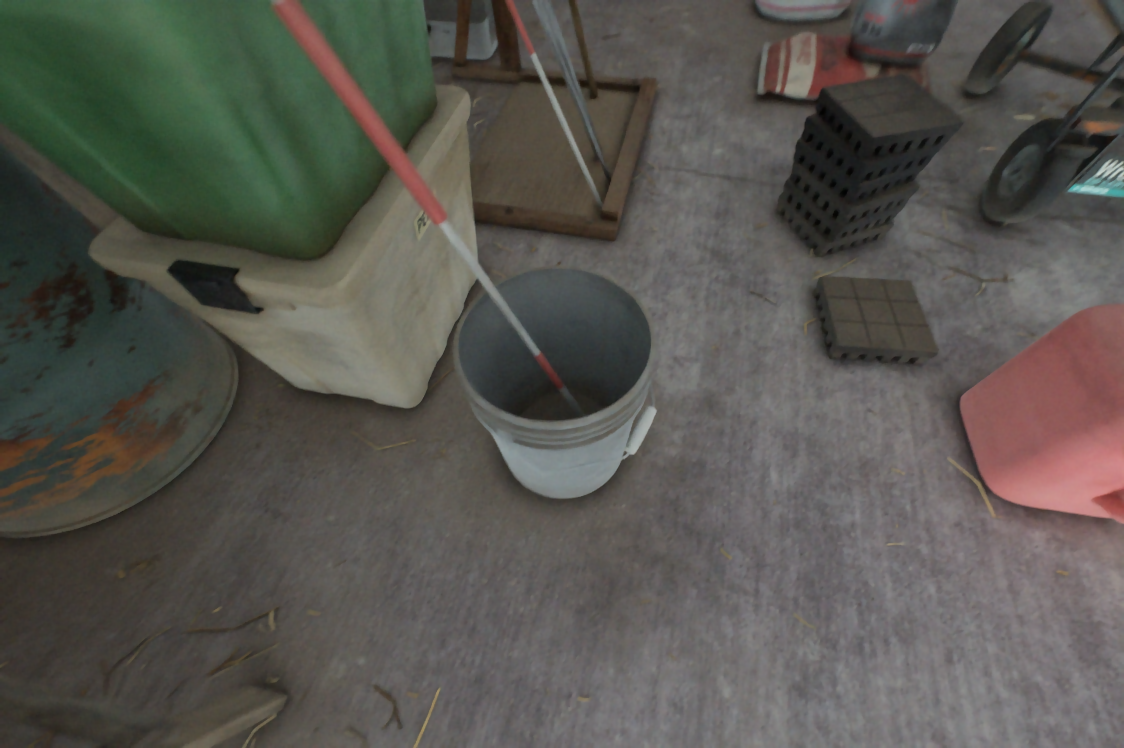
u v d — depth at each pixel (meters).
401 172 0.539
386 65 0.726
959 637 0.821
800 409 1.065
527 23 2.159
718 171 1.539
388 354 0.879
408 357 0.961
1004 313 1.202
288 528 0.945
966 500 0.948
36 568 0.917
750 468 0.993
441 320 1.116
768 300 1.239
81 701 0.579
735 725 0.761
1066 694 0.779
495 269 1.317
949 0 1.509
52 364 0.754
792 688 0.786
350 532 0.938
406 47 0.776
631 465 1.003
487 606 0.862
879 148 1.080
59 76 0.501
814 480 0.976
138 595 0.885
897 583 0.868
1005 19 2.061
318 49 0.444
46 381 0.752
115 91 0.491
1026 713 0.766
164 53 0.439
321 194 0.654
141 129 0.539
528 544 0.920
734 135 1.649
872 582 0.870
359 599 0.872
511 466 0.910
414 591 0.878
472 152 1.621
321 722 0.775
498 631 0.840
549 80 1.830
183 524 0.954
